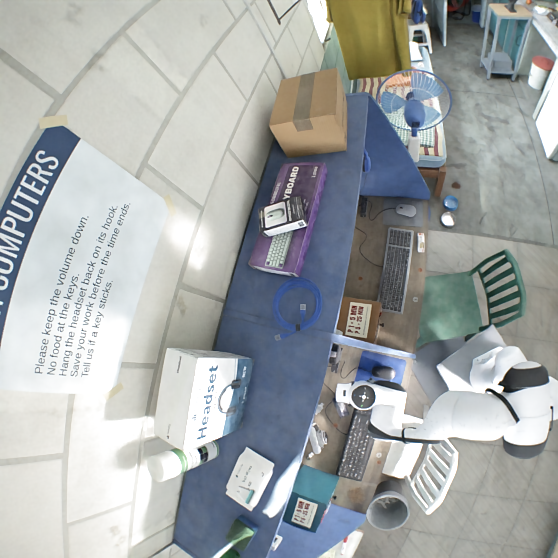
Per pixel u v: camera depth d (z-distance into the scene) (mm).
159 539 530
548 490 862
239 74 622
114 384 433
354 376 1132
